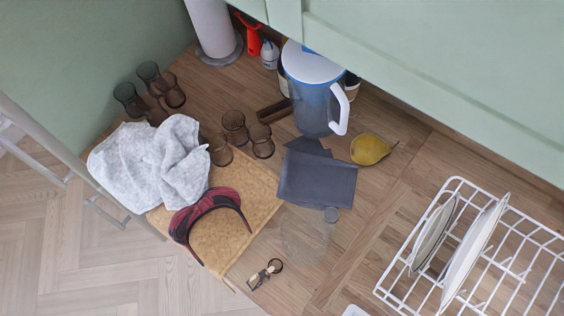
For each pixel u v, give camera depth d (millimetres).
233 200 1056
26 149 2305
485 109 486
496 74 445
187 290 1938
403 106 1160
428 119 1134
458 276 935
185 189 1091
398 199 1079
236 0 639
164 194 1096
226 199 1054
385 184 1097
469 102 491
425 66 503
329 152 1142
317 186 1101
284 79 1131
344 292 1000
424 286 991
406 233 1043
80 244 2066
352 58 567
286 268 1033
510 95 454
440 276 978
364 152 1063
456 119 527
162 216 1107
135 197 1126
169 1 1168
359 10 501
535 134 469
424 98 536
